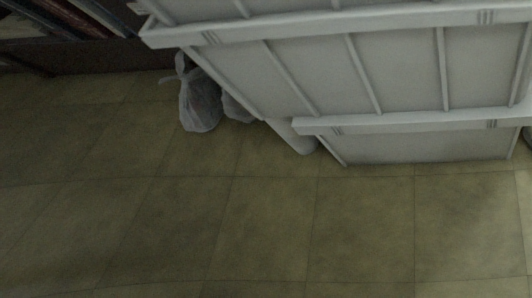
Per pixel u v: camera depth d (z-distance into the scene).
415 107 0.751
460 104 0.751
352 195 0.977
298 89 0.652
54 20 1.019
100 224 0.915
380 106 0.736
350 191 0.984
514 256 0.873
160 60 1.210
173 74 1.248
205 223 0.916
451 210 0.951
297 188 0.987
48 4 0.950
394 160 1.003
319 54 0.574
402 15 0.485
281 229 0.913
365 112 0.758
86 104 1.169
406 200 0.969
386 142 0.886
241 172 1.013
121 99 1.180
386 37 0.550
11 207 0.955
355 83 0.657
